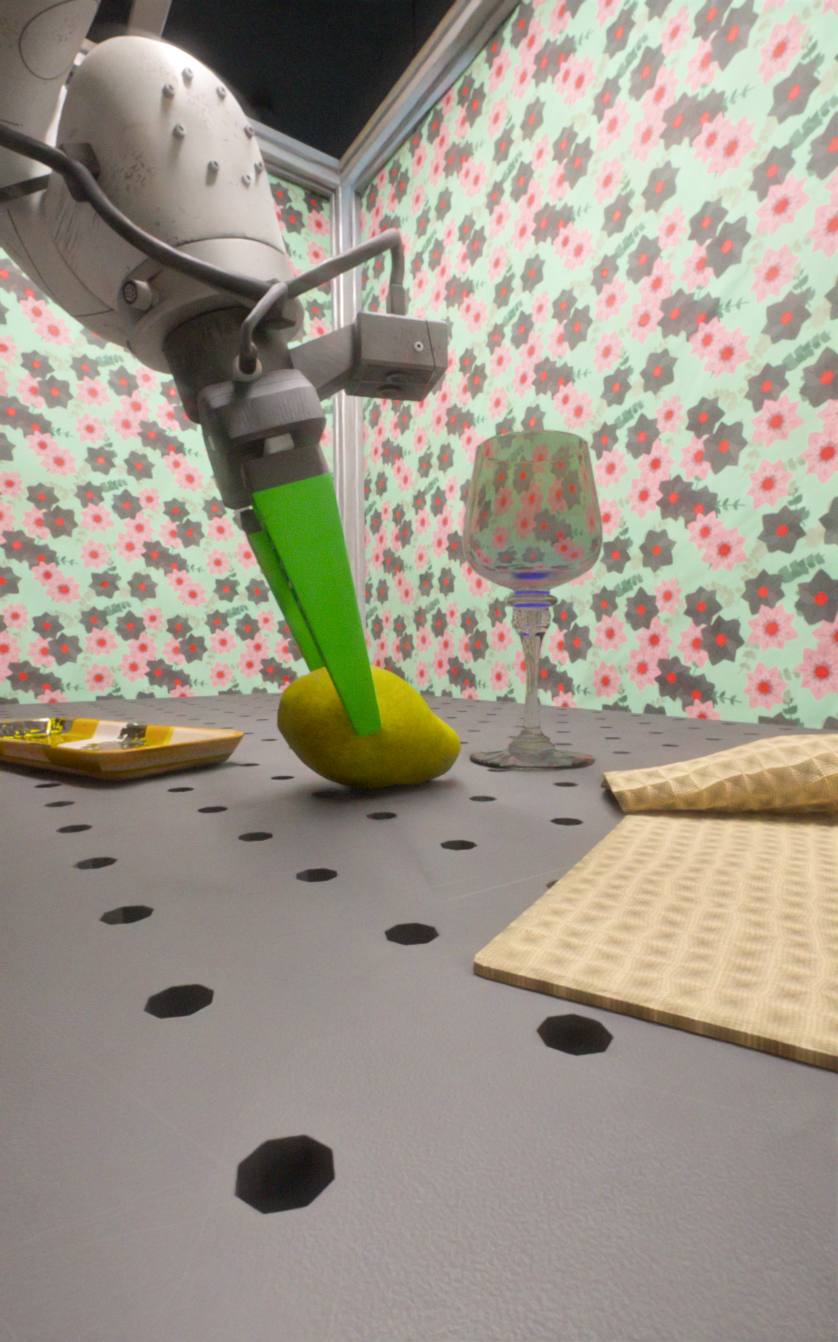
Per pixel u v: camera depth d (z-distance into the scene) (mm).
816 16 524
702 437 620
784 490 560
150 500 986
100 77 242
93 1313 66
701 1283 68
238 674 1077
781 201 551
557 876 192
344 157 1071
